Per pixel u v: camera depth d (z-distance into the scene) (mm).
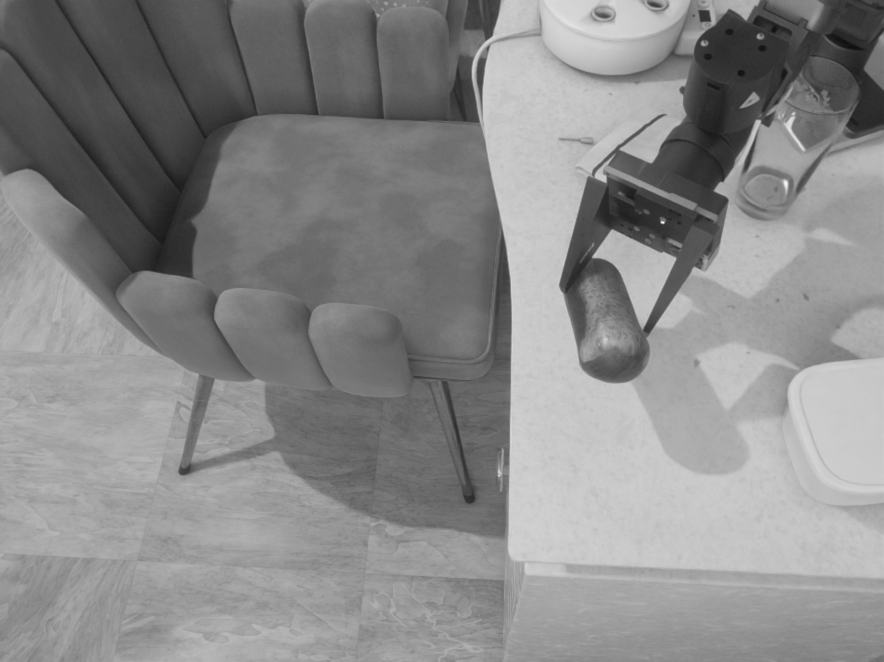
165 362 1675
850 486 651
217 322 987
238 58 1318
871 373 704
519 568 882
